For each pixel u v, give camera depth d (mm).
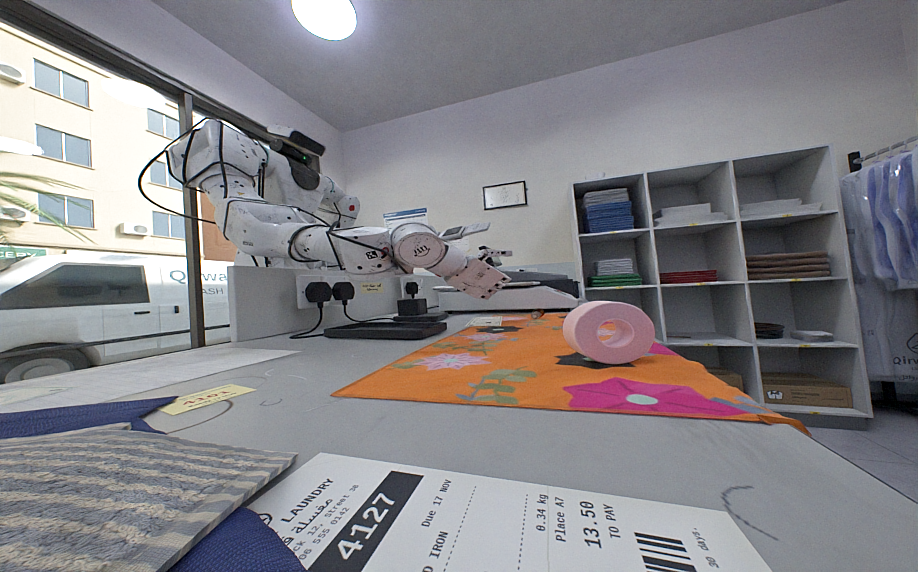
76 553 63
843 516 87
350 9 1538
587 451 126
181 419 183
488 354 310
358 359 322
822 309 1545
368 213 2691
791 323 1740
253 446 145
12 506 74
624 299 2018
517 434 144
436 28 1724
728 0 1642
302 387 234
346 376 259
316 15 1559
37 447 109
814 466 109
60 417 190
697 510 91
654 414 155
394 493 106
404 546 84
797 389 1495
